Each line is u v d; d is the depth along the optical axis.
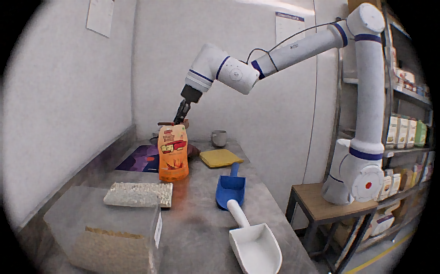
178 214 0.509
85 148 0.573
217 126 1.176
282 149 1.255
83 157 0.558
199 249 0.387
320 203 0.813
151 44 1.006
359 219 0.890
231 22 1.006
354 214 0.729
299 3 0.980
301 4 0.983
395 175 0.940
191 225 0.467
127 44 0.905
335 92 1.173
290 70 1.112
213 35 1.022
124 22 0.802
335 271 0.916
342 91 1.174
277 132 1.218
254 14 0.997
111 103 0.792
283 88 1.142
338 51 1.078
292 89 1.147
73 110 0.489
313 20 1.019
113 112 0.822
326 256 1.094
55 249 0.292
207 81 0.683
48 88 0.352
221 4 0.967
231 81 0.658
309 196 0.882
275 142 1.236
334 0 0.969
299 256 0.350
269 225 0.467
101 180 0.650
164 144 0.656
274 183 1.323
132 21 0.913
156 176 0.720
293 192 0.980
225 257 0.366
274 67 0.725
